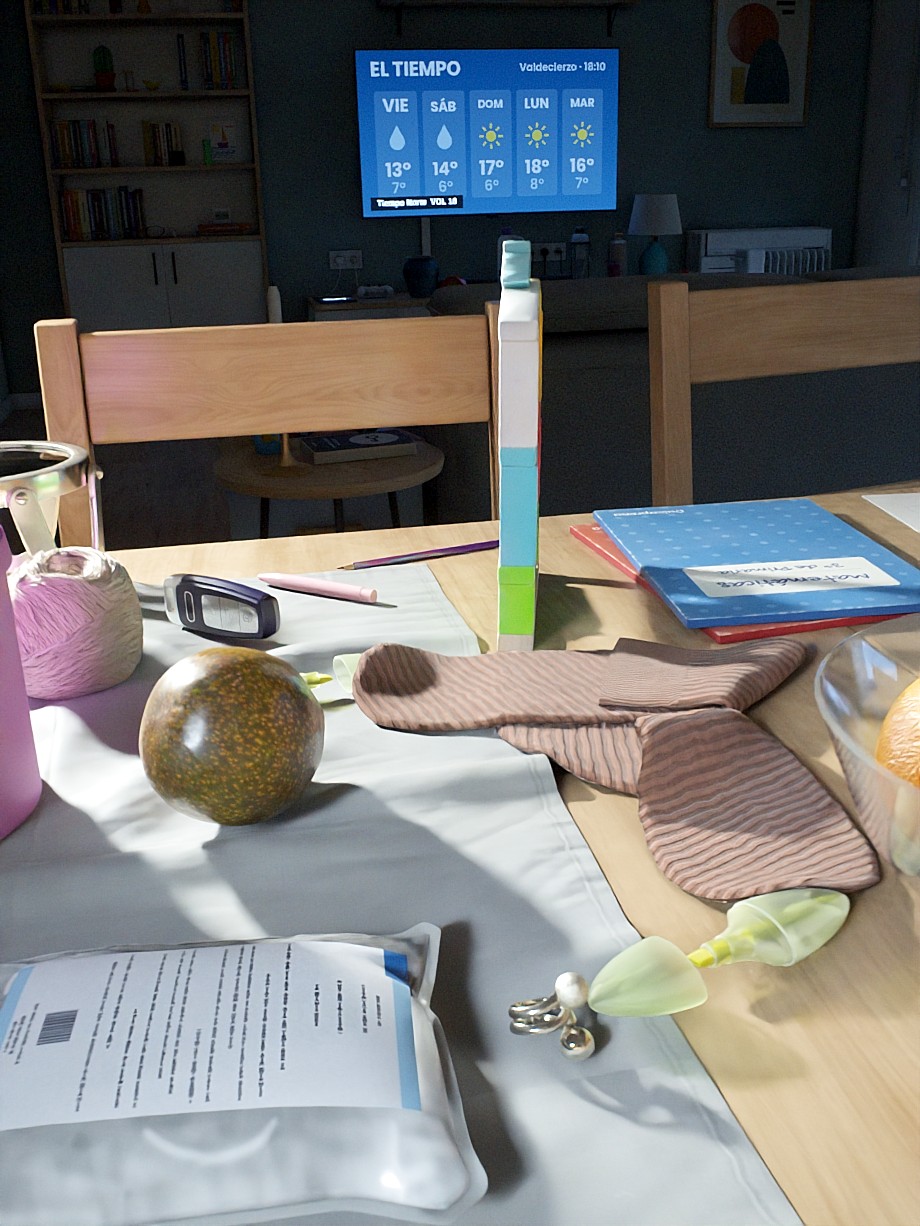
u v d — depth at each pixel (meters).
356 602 0.748
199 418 0.982
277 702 0.459
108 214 5.188
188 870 0.454
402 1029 0.339
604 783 0.516
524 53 5.398
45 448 0.780
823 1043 0.365
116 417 0.971
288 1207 0.299
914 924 0.420
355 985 0.351
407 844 0.474
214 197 5.424
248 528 2.413
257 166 5.153
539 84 5.458
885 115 5.721
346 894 0.446
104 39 5.114
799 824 0.477
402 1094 0.315
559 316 2.200
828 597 0.704
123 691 0.600
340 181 5.527
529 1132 0.333
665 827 0.476
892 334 1.253
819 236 5.862
